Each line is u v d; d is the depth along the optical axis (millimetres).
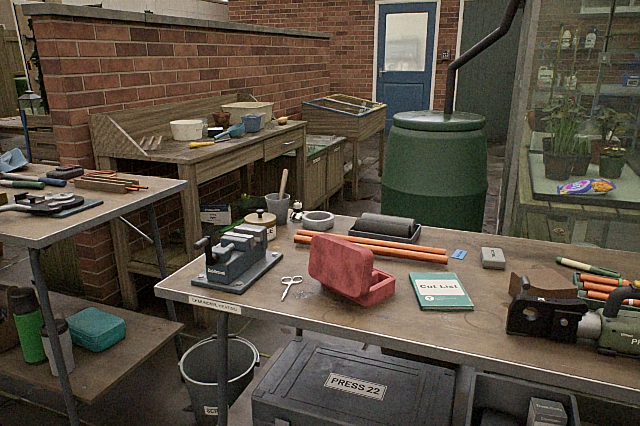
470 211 1685
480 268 1101
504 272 1080
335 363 1314
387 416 1121
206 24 2892
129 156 2105
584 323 787
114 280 2460
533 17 1349
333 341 2175
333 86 7910
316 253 973
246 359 1753
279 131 2745
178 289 1010
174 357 2066
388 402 1166
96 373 1507
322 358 1336
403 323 878
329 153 3729
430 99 7371
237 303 953
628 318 777
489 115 7130
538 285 905
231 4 8140
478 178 1669
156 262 2328
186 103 2744
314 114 4147
